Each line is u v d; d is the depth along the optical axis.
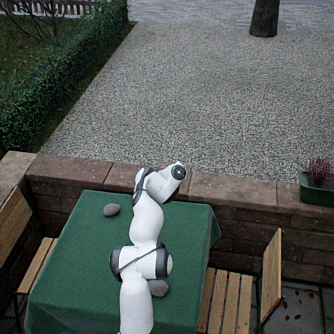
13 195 2.291
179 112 4.735
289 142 4.225
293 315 2.622
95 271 2.013
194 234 2.208
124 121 4.581
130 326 1.279
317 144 4.193
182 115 4.680
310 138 4.283
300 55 6.071
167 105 4.871
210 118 4.623
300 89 5.184
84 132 4.402
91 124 4.534
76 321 1.879
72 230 2.233
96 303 1.866
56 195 2.781
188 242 2.162
